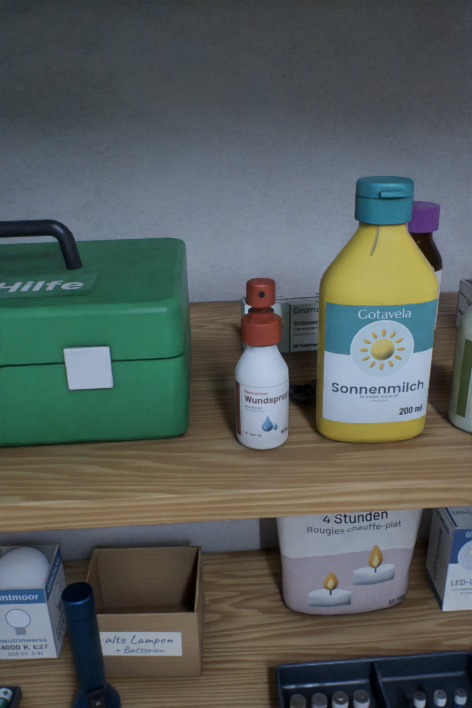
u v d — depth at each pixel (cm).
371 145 64.1
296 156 64.1
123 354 39.5
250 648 68.2
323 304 38.5
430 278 37.5
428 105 62.9
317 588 70.1
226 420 44.6
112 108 61.2
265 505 37.2
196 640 63.2
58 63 59.4
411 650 67.4
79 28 58.3
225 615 72.6
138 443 42.0
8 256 50.4
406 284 37.0
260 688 63.6
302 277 69.2
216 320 63.5
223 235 66.8
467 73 62.0
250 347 39.0
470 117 63.6
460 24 60.2
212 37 59.4
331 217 66.8
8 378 39.6
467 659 63.3
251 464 39.4
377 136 63.8
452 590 71.0
